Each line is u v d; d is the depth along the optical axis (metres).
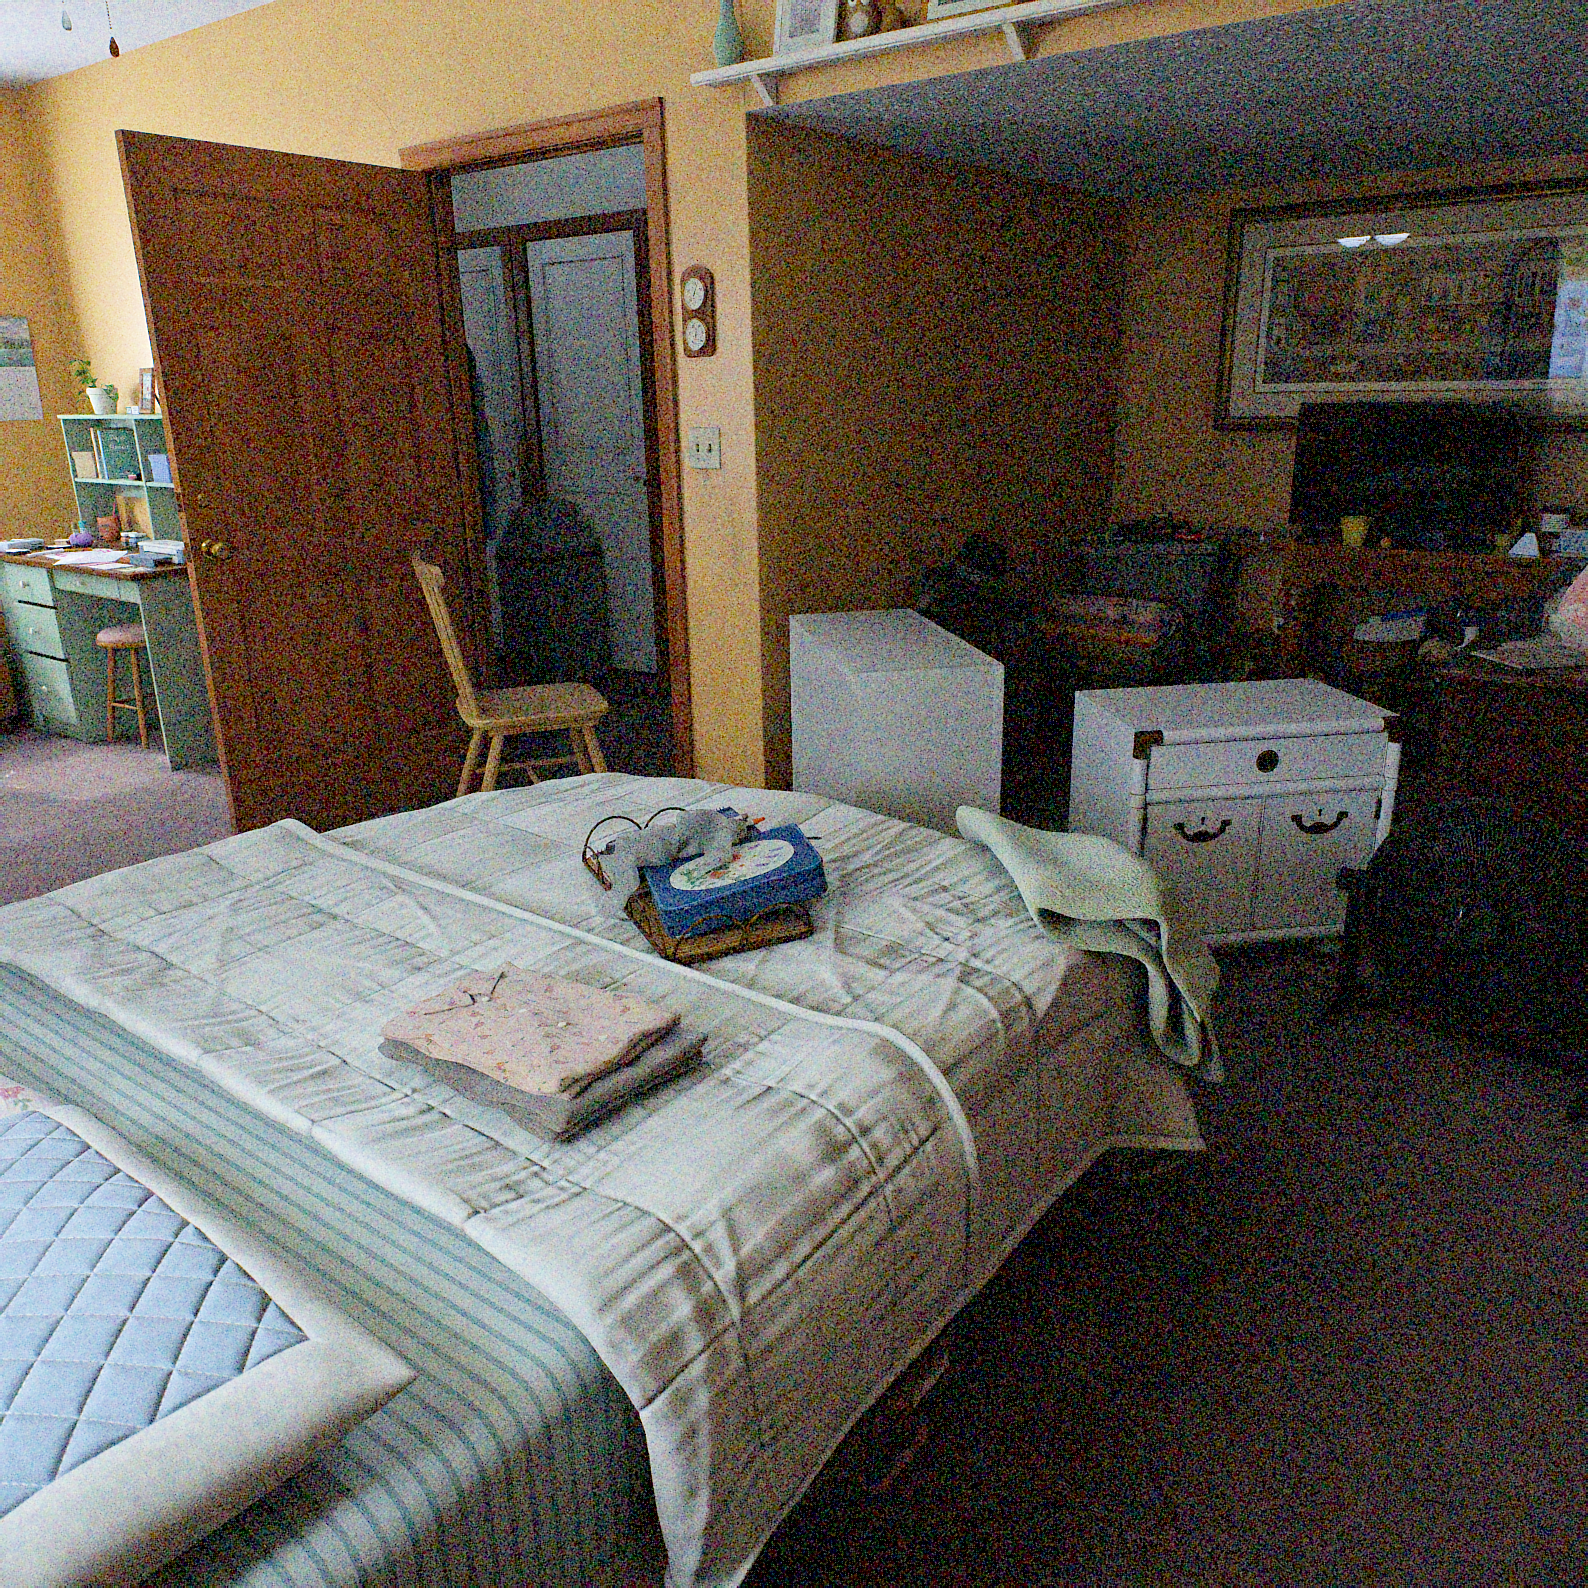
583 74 3.512
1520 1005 2.524
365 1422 1.011
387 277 3.932
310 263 3.711
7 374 5.505
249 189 3.526
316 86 4.200
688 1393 1.077
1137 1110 1.976
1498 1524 1.580
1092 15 2.657
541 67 3.596
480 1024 1.413
